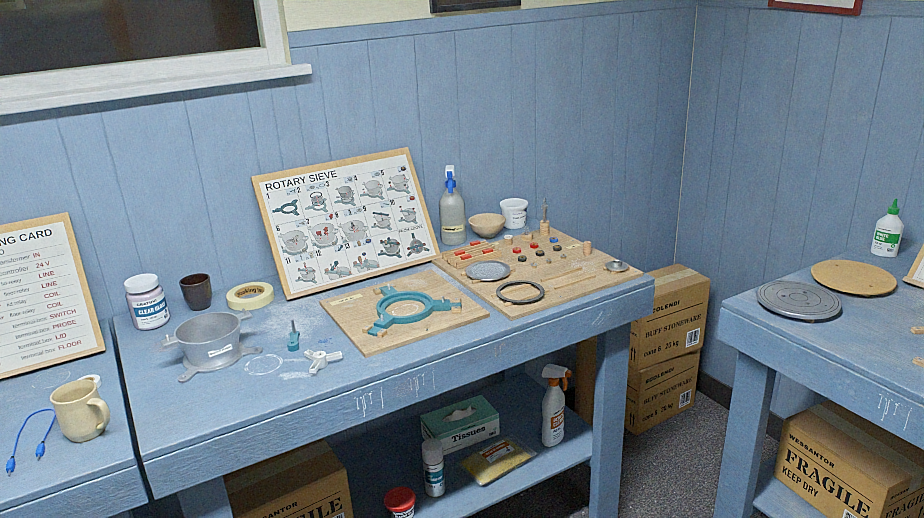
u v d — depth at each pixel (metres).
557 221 2.331
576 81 2.168
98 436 1.244
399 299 1.658
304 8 1.667
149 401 1.340
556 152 2.225
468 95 1.985
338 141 1.831
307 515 1.671
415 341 1.502
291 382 1.379
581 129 2.246
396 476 1.940
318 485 1.660
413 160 1.967
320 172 1.798
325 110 1.783
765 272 2.345
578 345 2.371
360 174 1.844
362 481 1.928
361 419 1.412
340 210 1.804
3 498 1.103
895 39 1.785
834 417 1.776
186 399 1.341
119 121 1.545
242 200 1.753
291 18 1.660
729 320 1.602
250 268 1.827
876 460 1.620
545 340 1.610
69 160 1.520
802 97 2.062
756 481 1.752
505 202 2.104
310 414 1.343
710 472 2.338
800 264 2.215
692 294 2.405
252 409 1.301
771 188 2.240
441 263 1.854
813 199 2.115
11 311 1.456
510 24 1.978
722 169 2.398
